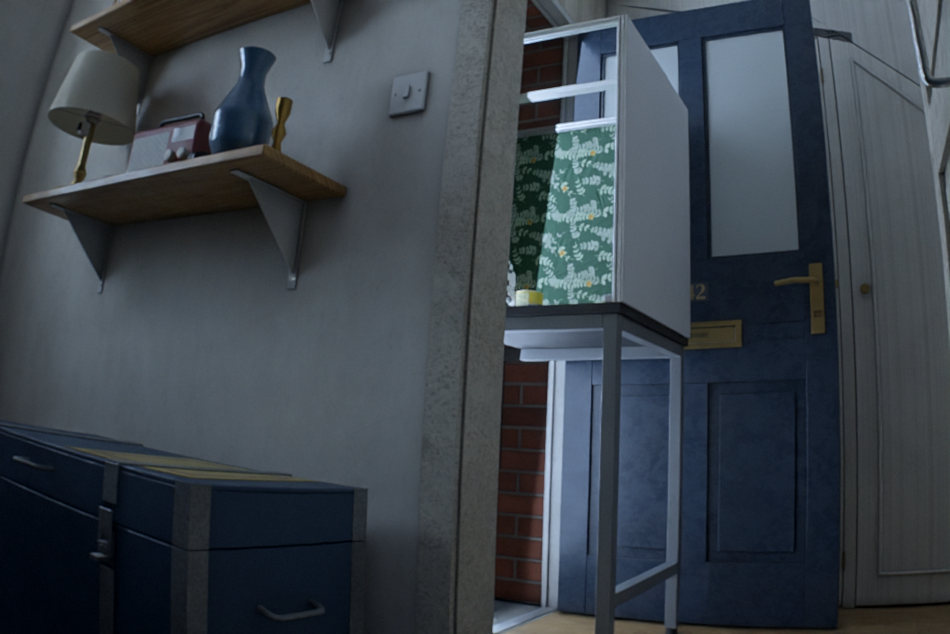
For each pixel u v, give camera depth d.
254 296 1.476
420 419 1.236
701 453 2.137
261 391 1.391
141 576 0.827
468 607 1.126
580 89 2.318
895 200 2.462
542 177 2.549
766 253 2.272
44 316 1.806
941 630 1.676
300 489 1.025
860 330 2.371
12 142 2.101
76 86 1.621
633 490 2.178
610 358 1.638
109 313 1.671
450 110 1.406
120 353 1.607
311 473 1.285
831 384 2.061
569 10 2.772
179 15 1.736
